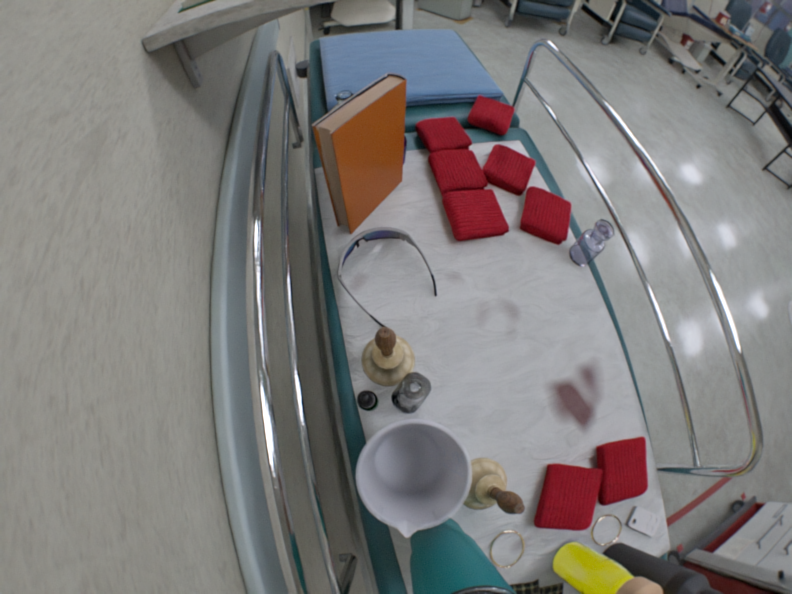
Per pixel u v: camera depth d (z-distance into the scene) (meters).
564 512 0.387
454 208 0.571
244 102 0.556
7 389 0.095
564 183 1.685
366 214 0.588
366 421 0.470
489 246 0.585
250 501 0.328
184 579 0.187
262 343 0.311
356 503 0.508
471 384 0.495
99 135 0.189
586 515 0.381
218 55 0.454
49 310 0.139
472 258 0.575
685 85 2.516
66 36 0.123
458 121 0.724
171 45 0.290
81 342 0.166
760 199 1.864
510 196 0.630
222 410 0.346
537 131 1.848
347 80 0.724
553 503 0.395
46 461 0.109
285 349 0.744
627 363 0.510
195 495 0.259
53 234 0.145
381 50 0.797
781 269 1.576
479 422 0.473
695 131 2.110
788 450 1.061
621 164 1.793
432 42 0.826
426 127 0.653
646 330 1.368
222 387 0.356
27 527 0.078
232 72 0.535
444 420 0.473
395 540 0.403
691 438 0.401
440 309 0.539
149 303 0.264
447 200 0.585
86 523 0.121
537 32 2.526
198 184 0.396
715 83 2.549
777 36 2.292
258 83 0.653
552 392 0.490
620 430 0.462
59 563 0.087
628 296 1.434
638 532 0.390
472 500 0.408
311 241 1.430
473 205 0.576
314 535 0.586
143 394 0.229
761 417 1.163
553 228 0.567
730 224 1.689
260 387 0.292
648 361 1.310
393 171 0.573
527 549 0.395
